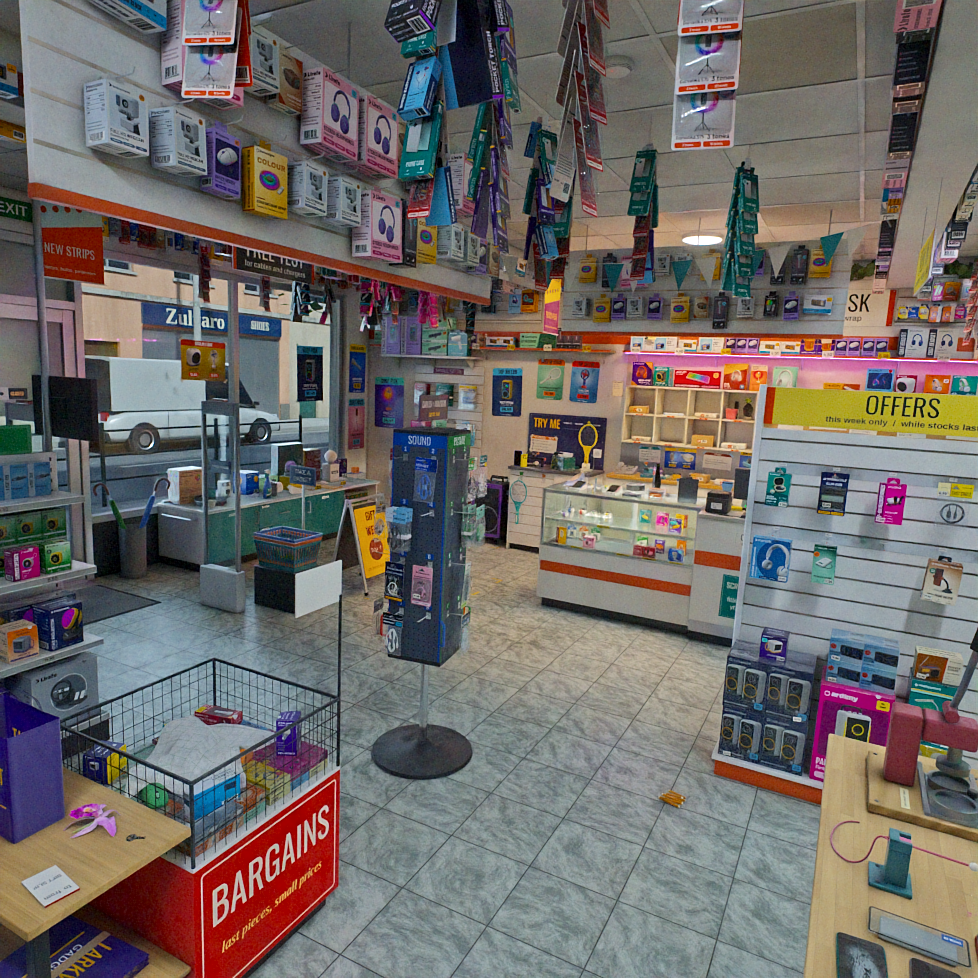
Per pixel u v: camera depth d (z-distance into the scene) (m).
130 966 1.804
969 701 3.017
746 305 4.588
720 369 6.616
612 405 7.146
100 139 1.558
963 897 1.283
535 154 2.832
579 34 1.403
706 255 4.695
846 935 1.168
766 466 3.287
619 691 4.116
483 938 2.259
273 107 2.039
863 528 3.128
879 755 1.731
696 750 3.488
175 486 6.165
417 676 4.192
